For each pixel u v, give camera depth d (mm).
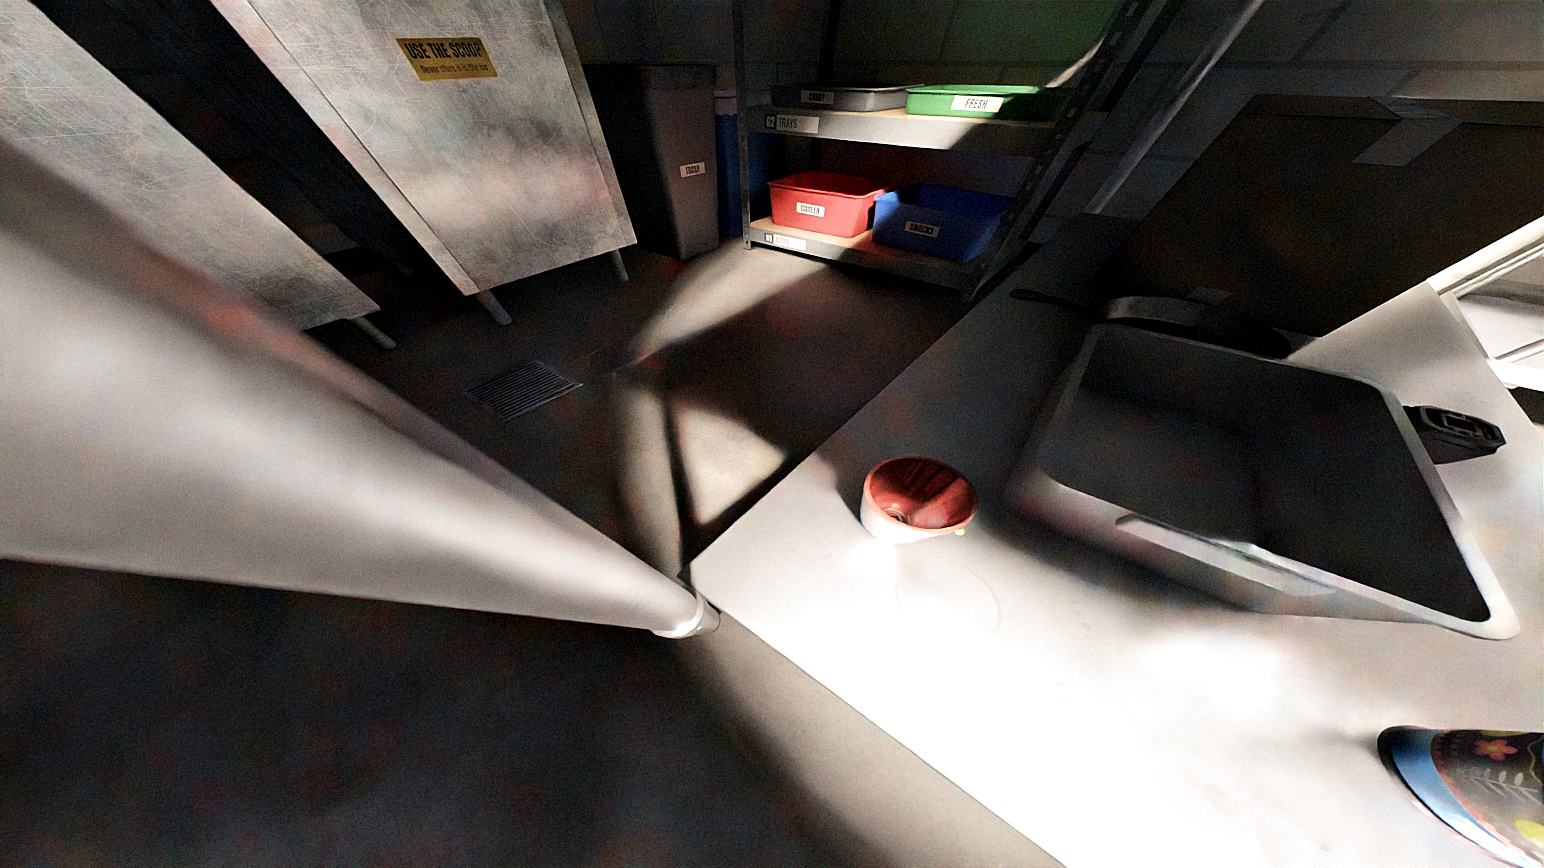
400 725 441
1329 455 364
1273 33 793
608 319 1116
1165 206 609
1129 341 459
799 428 788
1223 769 247
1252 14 752
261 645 502
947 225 1094
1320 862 218
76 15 791
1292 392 413
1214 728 262
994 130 839
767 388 883
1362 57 761
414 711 451
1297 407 418
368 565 62
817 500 396
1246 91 861
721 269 1371
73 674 479
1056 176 1147
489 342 1029
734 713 448
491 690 465
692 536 613
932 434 464
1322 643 299
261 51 550
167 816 389
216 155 1005
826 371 929
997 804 236
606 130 1135
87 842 376
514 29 720
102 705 456
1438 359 572
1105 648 297
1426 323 648
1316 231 541
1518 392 861
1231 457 431
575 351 996
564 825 383
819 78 1268
